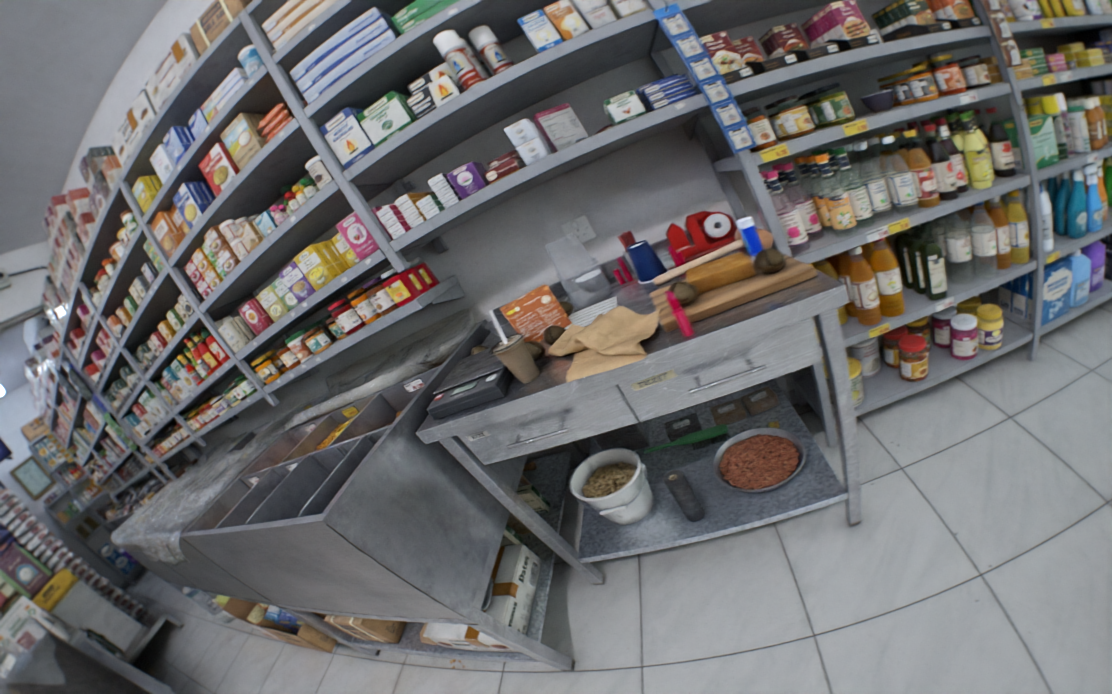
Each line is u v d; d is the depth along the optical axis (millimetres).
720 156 1059
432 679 961
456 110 791
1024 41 596
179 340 1248
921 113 653
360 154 865
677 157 1076
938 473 878
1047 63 469
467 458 861
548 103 1023
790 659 664
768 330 613
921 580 659
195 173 951
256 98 808
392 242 976
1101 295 765
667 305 766
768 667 671
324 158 857
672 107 752
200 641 1428
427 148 981
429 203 923
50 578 1064
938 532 735
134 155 833
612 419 773
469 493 909
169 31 801
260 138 873
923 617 578
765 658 697
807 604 776
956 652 460
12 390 2149
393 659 1081
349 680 1019
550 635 1012
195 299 1144
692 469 1194
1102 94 491
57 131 833
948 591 592
